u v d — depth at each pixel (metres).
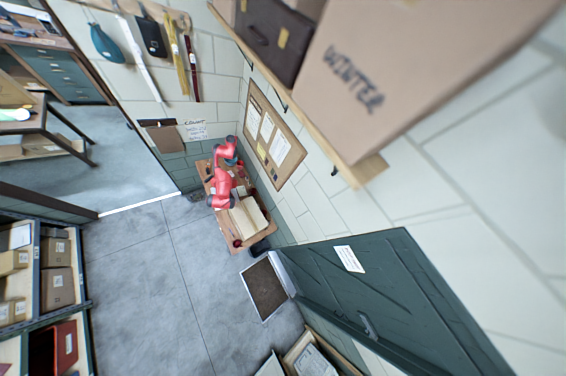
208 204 0.870
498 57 0.157
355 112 0.282
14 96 1.175
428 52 0.176
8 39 1.373
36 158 1.613
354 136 0.303
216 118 1.285
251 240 1.376
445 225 0.385
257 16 0.409
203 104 1.105
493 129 0.270
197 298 1.596
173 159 1.435
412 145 0.392
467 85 0.224
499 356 0.359
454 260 0.391
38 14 1.559
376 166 0.407
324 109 0.339
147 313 1.382
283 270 2.126
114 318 1.279
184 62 0.814
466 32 0.148
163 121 1.038
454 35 0.155
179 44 0.735
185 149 1.406
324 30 0.270
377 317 0.839
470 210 0.335
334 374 1.205
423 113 0.234
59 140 1.397
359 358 1.028
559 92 0.206
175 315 1.455
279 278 2.047
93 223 1.549
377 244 0.665
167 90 0.894
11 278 0.903
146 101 0.884
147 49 0.655
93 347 1.151
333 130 0.340
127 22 0.587
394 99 0.224
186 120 1.138
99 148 1.951
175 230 1.847
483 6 0.134
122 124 2.263
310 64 0.323
